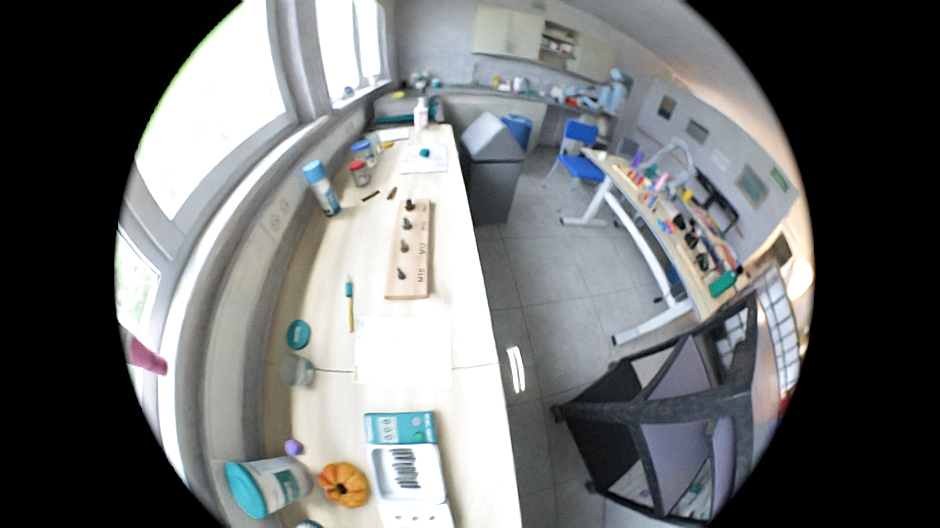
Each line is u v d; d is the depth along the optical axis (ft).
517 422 2.963
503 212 5.142
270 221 1.173
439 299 1.466
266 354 1.074
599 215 6.252
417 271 1.494
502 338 3.840
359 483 0.662
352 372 1.129
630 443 2.042
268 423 0.779
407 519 0.558
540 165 7.851
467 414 1.053
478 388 1.145
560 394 3.229
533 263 4.870
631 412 1.242
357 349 1.218
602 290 4.539
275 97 1.055
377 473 0.749
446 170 2.402
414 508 0.615
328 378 1.083
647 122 6.521
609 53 3.811
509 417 3.017
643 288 4.638
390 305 1.417
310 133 1.525
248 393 0.772
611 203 4.436
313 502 0.516
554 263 4.910
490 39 4.197
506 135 3.280
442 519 0.582
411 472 0.789
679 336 1.807
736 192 2.687
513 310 4.175
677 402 0.807
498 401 1.102
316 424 0.889
